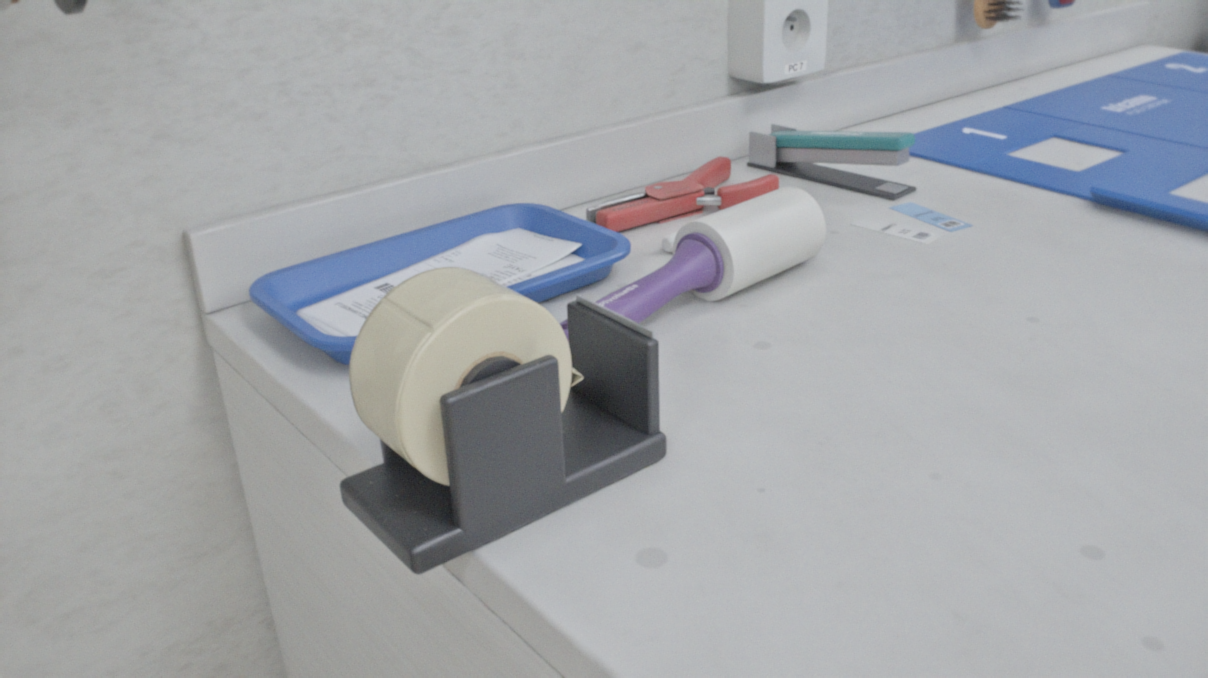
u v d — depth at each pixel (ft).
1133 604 1.405
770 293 2.387
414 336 1.469
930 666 1.321
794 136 3.124
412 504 1.600
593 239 2.570
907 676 1.308
